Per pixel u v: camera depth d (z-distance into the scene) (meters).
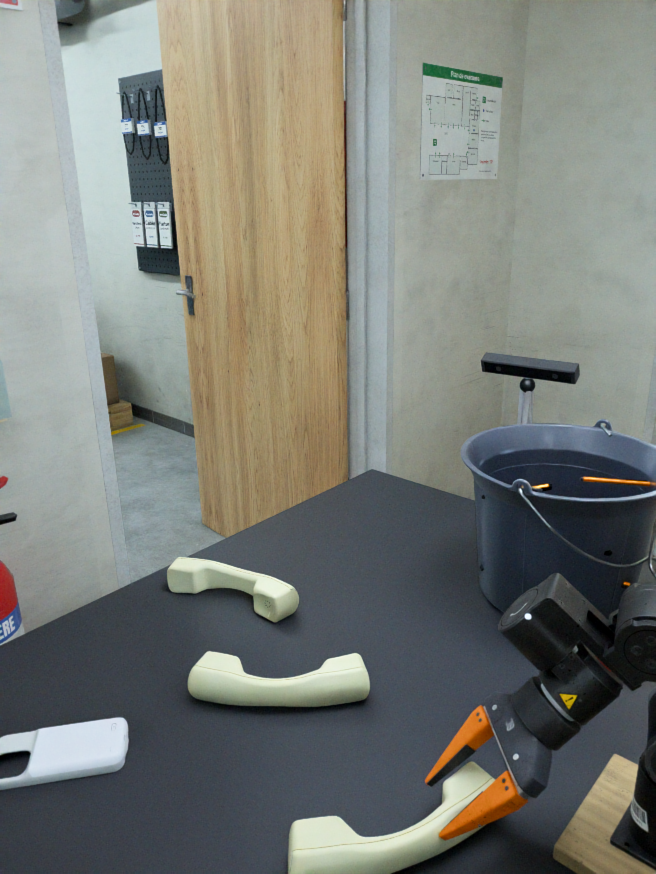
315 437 2.293
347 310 2.093
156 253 3.855
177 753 0.806
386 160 1.867
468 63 2.025
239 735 0.831
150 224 3.735
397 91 1.829
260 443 2.547
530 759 0.622
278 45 1.989
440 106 1.969
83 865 0.674
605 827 0.683
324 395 2.207
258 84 2.092
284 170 2.096
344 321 2.103
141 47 3.536
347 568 1.189
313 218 2.051
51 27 1.171
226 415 2.678
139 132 3.592
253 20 2.042
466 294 2.281
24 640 1.014
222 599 1.106
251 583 1.091
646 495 0.909
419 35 1.845
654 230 2.107
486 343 2.443
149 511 3.186
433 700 0.881
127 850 0.688
